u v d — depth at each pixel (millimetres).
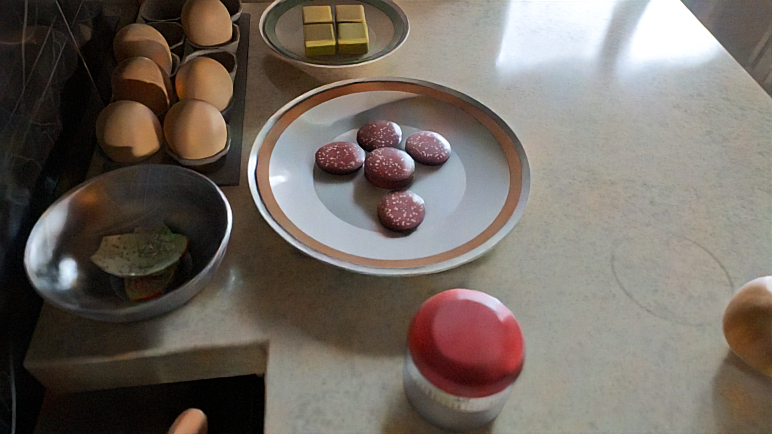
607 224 410
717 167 456
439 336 275
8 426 311
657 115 498
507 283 372
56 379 339
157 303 301
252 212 406
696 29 598
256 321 347
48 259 335
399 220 390
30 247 323
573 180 440
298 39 549
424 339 276
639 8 624
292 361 330
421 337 277
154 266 342
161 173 373
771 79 1903
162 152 421
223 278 367
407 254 367
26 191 345
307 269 374
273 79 514
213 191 362
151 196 381
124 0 548
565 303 364
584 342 345
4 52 333
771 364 310
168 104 444
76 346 332
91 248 362
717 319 360
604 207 422
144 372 347
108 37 498
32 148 356
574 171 447
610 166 452
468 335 276
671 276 381
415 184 422
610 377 331
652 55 562
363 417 309
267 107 487
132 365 338
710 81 535
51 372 332
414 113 472
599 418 314
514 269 380
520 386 325
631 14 615
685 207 425
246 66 520
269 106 488
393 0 619
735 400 324
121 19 535
